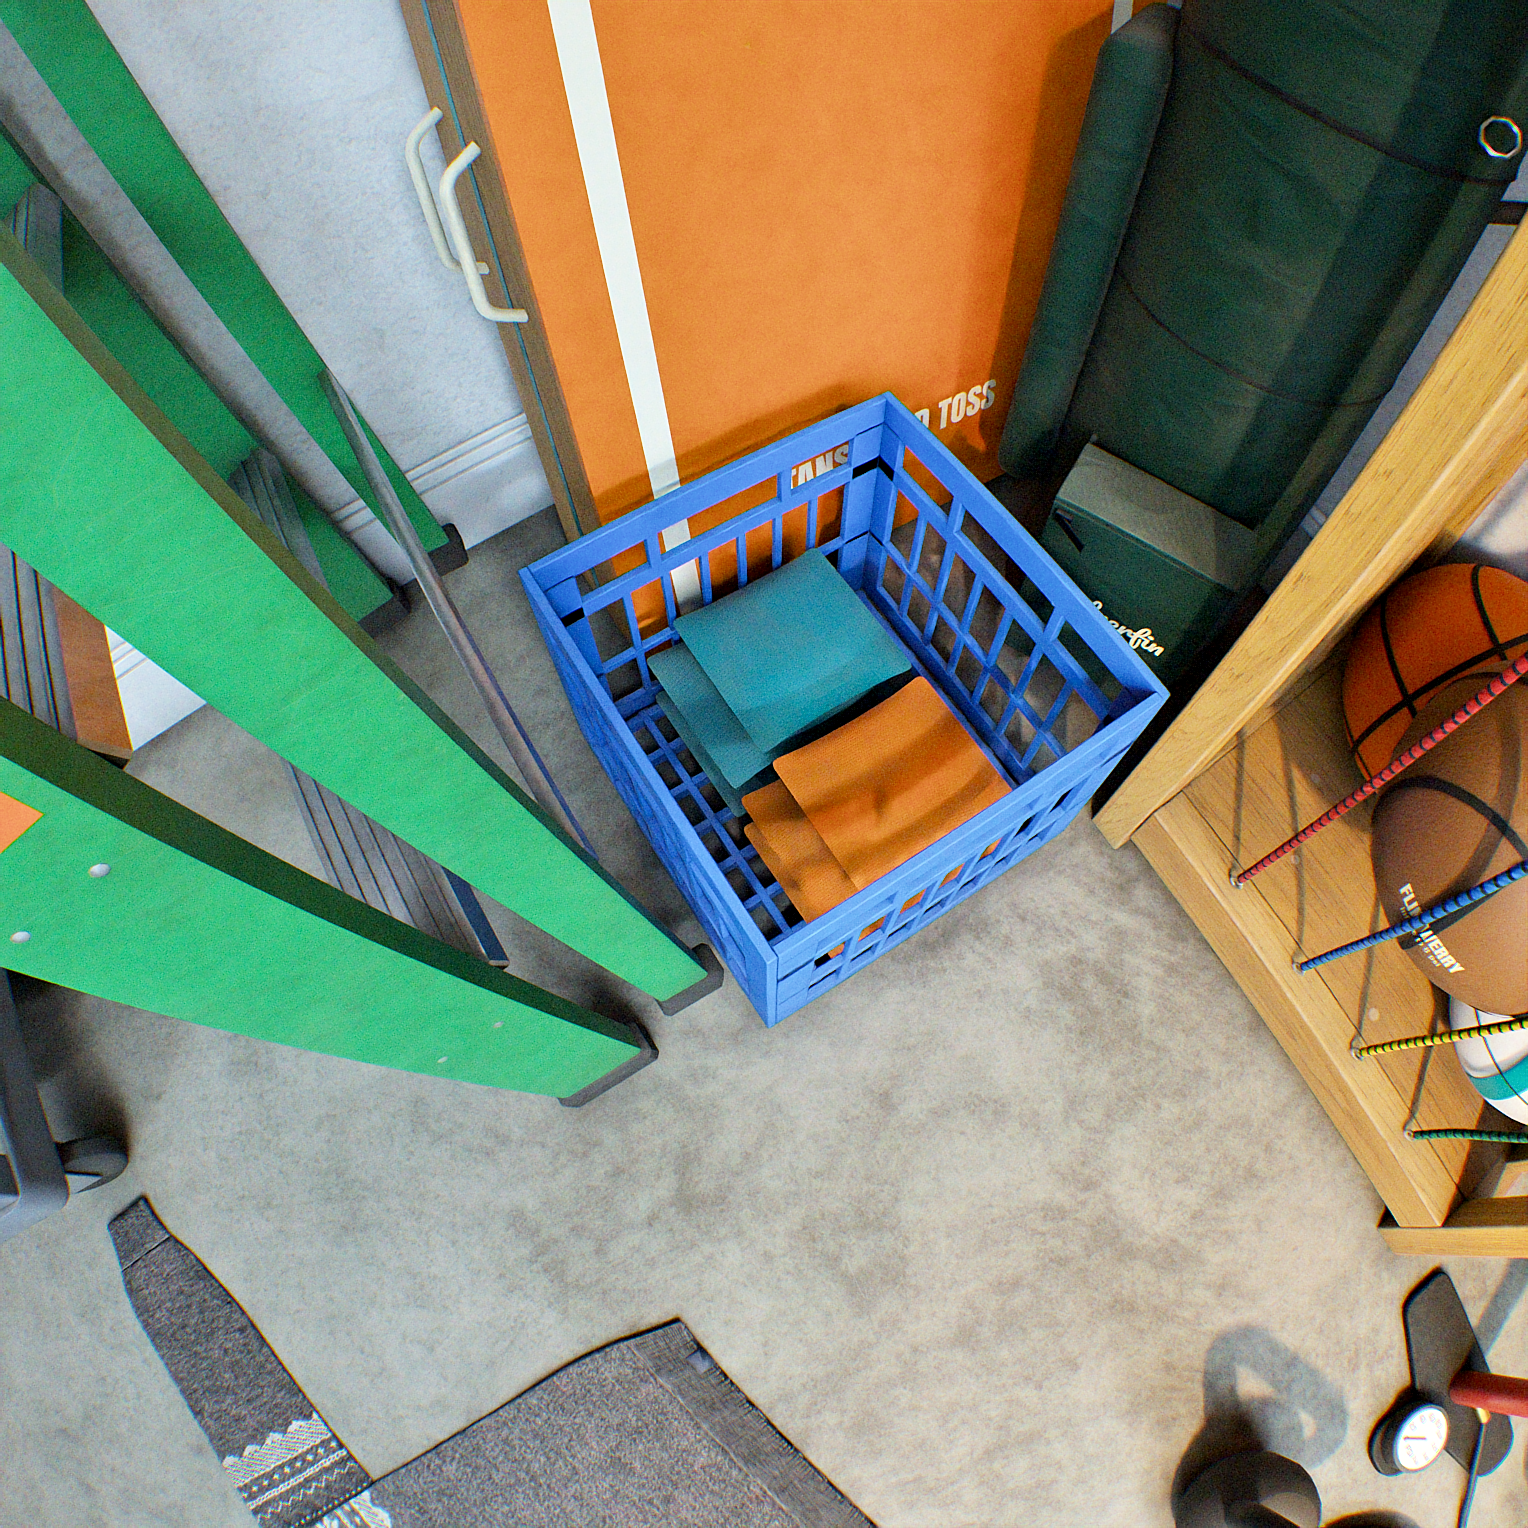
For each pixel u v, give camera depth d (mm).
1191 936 820
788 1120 765
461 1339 685
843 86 545
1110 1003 798
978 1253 714
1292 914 720
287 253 610
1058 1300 694
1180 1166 736
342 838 550
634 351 643
